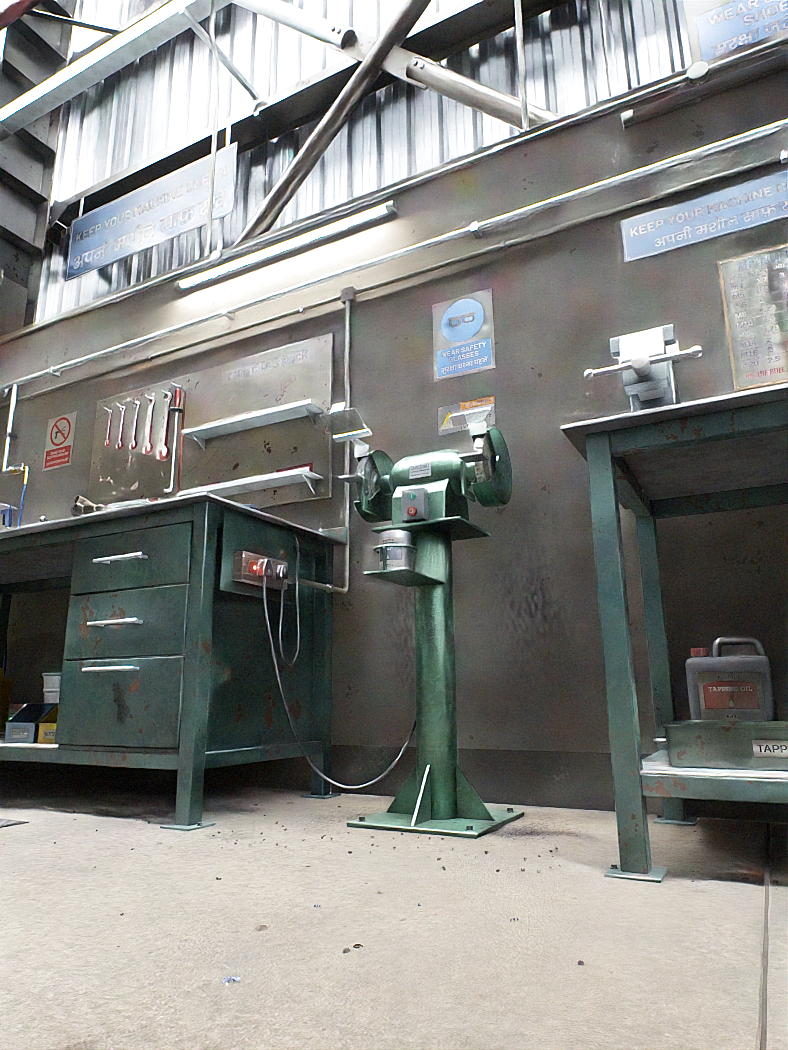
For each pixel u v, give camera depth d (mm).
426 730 1864
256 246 3181
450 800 1821
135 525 2108
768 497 1862
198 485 3024
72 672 2091
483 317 2533
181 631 1917
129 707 1950
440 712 1867
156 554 2027
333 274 2859
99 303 3638
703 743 1335
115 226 4634
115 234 4615
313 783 2329
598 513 1442
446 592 1957
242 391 3017
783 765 1268
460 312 2584
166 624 1950
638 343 1406
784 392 1295
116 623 1986
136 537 2082
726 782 1238
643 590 1959
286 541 2288
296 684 2331
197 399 3142
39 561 2830
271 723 2191
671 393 1448
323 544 2500
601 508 1441
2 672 3085
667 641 1923
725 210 2193
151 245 4404
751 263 2119
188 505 2021
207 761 1865
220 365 3117
